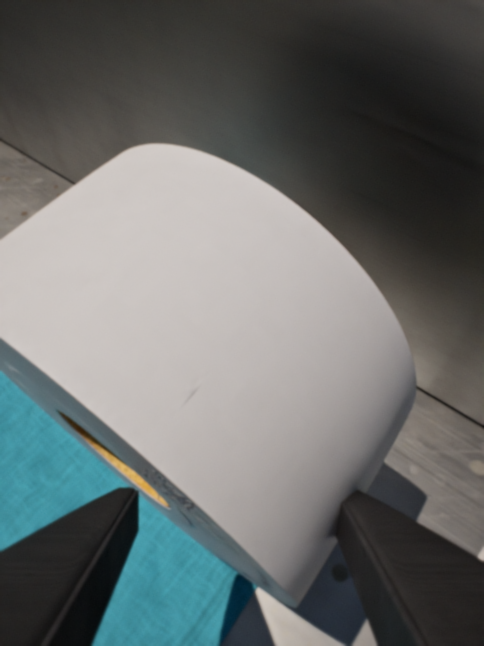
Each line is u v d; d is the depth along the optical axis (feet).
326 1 0.436
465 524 0.668
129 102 0.736
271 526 0.329
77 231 0.365
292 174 0.620
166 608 0.619
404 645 0.239
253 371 0.329
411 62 0.426
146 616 0.614
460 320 0.612
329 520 0.380
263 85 0.549
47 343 0.306
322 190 0.606
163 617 0.613
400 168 0.510
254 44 0.518
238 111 0.603
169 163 0.407
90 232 0.361
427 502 0.686
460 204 0.495
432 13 0.389
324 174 0.585
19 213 1.044
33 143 1.074
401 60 0.431
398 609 0.249
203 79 0.603
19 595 0.250
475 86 0.407
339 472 0.375
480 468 0.711
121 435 0.289
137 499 0.404
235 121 0.619
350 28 0.440
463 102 0.422
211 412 0.311
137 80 0.687
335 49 0.463
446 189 0.493
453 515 0.675
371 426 0.399
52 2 0.686
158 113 0.709
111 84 0.733
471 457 0.720
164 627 0.607
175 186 0.385
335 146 0.545
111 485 0.708
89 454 0.735
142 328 0.316
